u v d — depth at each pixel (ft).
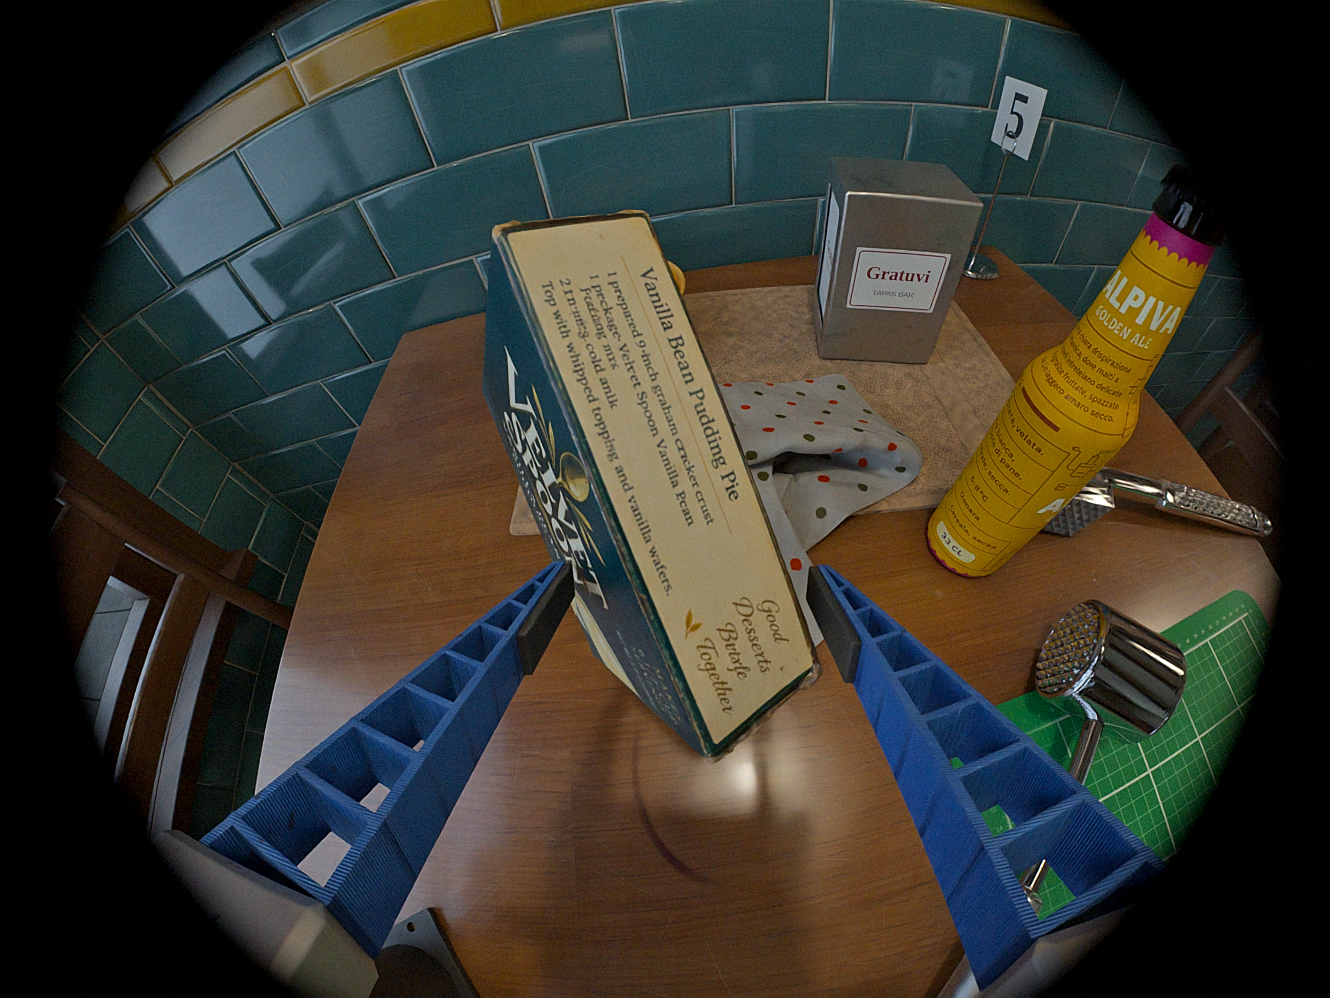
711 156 1.290
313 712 0.791
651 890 0.580
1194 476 0.836
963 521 0.719
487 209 1.340
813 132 1.237
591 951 0.530
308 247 1.292
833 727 0.691
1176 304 0.317
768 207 1.451
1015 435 0.554
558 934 0.547
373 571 0.986
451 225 1.359
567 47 0.977
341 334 1.611
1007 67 1.003
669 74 1.072
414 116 1.054
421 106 1.031
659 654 0.252
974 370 1.118
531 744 0.731
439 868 0.613
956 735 0.178
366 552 1.022
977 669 0.704
